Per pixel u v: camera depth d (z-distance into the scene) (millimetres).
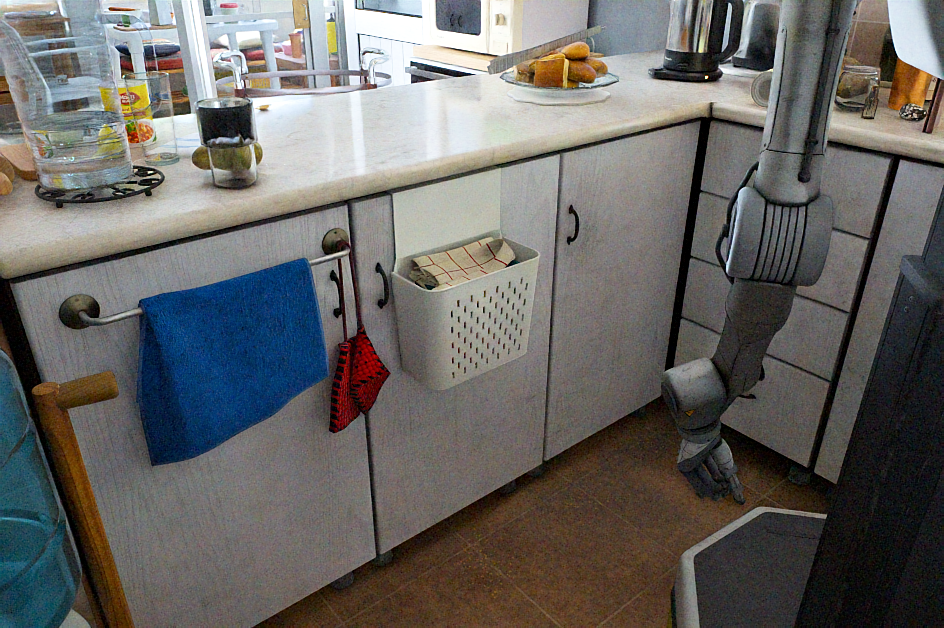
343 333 1230
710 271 1791
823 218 756
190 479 1141
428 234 1264
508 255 1280
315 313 1108
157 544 1146
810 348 1644
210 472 1160
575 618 1485
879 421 848
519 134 1356
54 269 919
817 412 1678
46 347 932
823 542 1005
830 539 976
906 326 798
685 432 1111
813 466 1752
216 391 1027
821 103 749
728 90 1746
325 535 1377
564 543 1667
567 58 1613
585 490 1826
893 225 1428
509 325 1325
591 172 1489
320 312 1185
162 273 994
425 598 1528
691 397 1052
